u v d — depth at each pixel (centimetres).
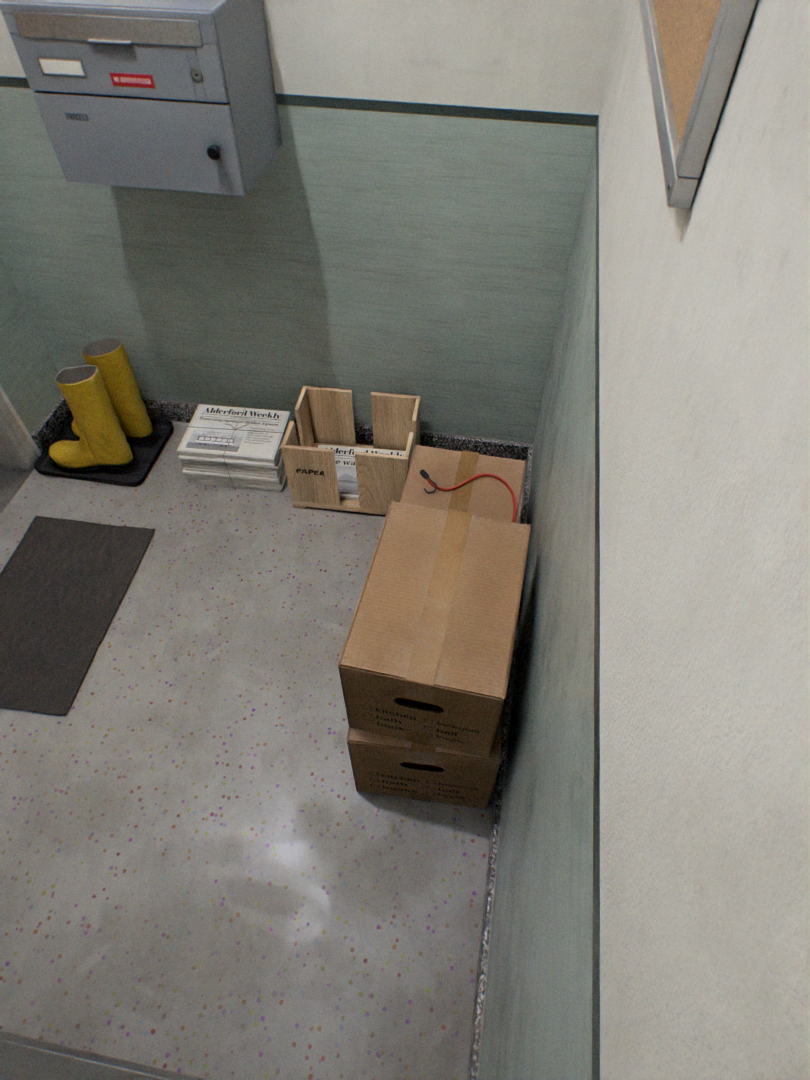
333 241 171.8
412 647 114.1
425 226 164.6
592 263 112.2
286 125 151.9
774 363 30.4
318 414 210.5
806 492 25.7
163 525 203.1
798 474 26.5
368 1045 125.0
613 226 92.3
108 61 123.0
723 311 38.8
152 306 197.4
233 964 133.0
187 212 172.4
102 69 124.3
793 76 32.8
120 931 136.5
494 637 115.2
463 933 136.3
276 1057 123.8
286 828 149.0
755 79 38.7
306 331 194.9
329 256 175.2
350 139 151.9
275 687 170.1
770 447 29.6
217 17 116.9
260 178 162.3
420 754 130.2
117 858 145.0
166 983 131.0
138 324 203.5
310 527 202.7
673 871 34.4
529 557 163.8
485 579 122.6
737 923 26.4
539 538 142.6
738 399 34.4
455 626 116.5
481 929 136.4
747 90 39.9
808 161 29.6
